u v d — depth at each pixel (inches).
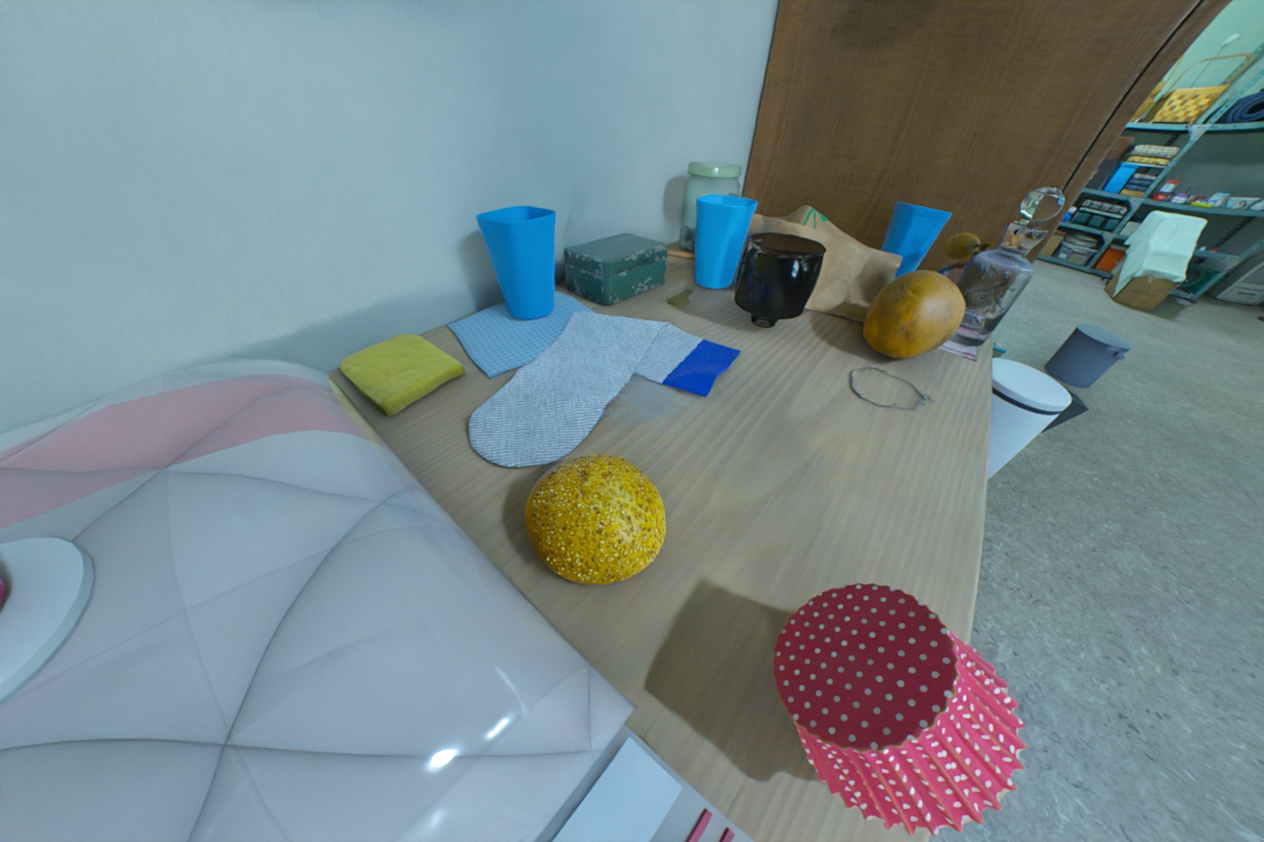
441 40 9.67
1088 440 54.33
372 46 8.59
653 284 17.03
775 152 24.43
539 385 10.91
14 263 5.78
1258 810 21.92
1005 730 3.07
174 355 8.46
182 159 6.97
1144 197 112.96
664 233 22.80
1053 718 26.44
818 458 9.09
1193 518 41.70
